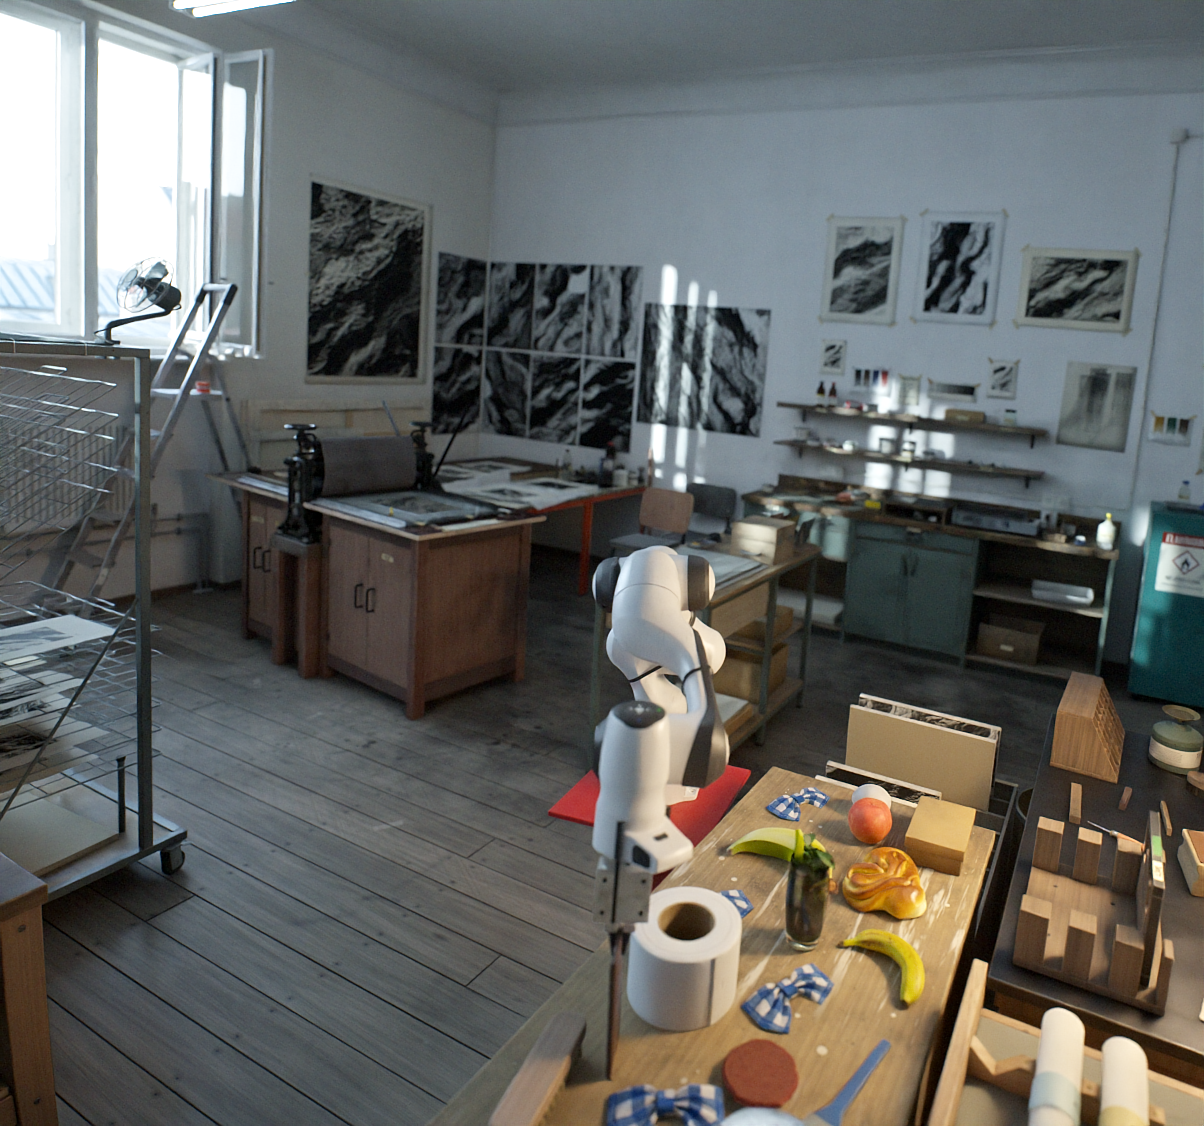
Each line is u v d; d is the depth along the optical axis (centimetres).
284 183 523.4
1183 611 448.6
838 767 208.3
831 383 579.1
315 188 543.5
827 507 518.9
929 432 552.8
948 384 545.2
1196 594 445.4
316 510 404.1
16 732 237.4
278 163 518.0
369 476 426.3
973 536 480.6
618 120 636.7
